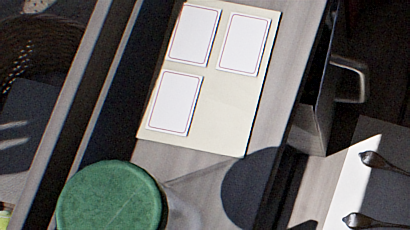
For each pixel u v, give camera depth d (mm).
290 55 591
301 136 802
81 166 568
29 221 514
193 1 598
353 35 904
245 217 560
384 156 868
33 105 1615
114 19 556
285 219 851
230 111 577
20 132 1601
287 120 579
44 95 1622
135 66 587
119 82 584
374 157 865
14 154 1590
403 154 869
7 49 1695
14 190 1572
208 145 571
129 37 592
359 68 755
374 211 853
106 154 570
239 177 567
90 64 539
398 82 891
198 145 571
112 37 561
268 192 575
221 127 574
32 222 518
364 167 865
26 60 1649
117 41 571
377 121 878
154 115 574
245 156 571
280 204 857
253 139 574
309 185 860
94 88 555
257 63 585
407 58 898
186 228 558
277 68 588
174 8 596
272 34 592
